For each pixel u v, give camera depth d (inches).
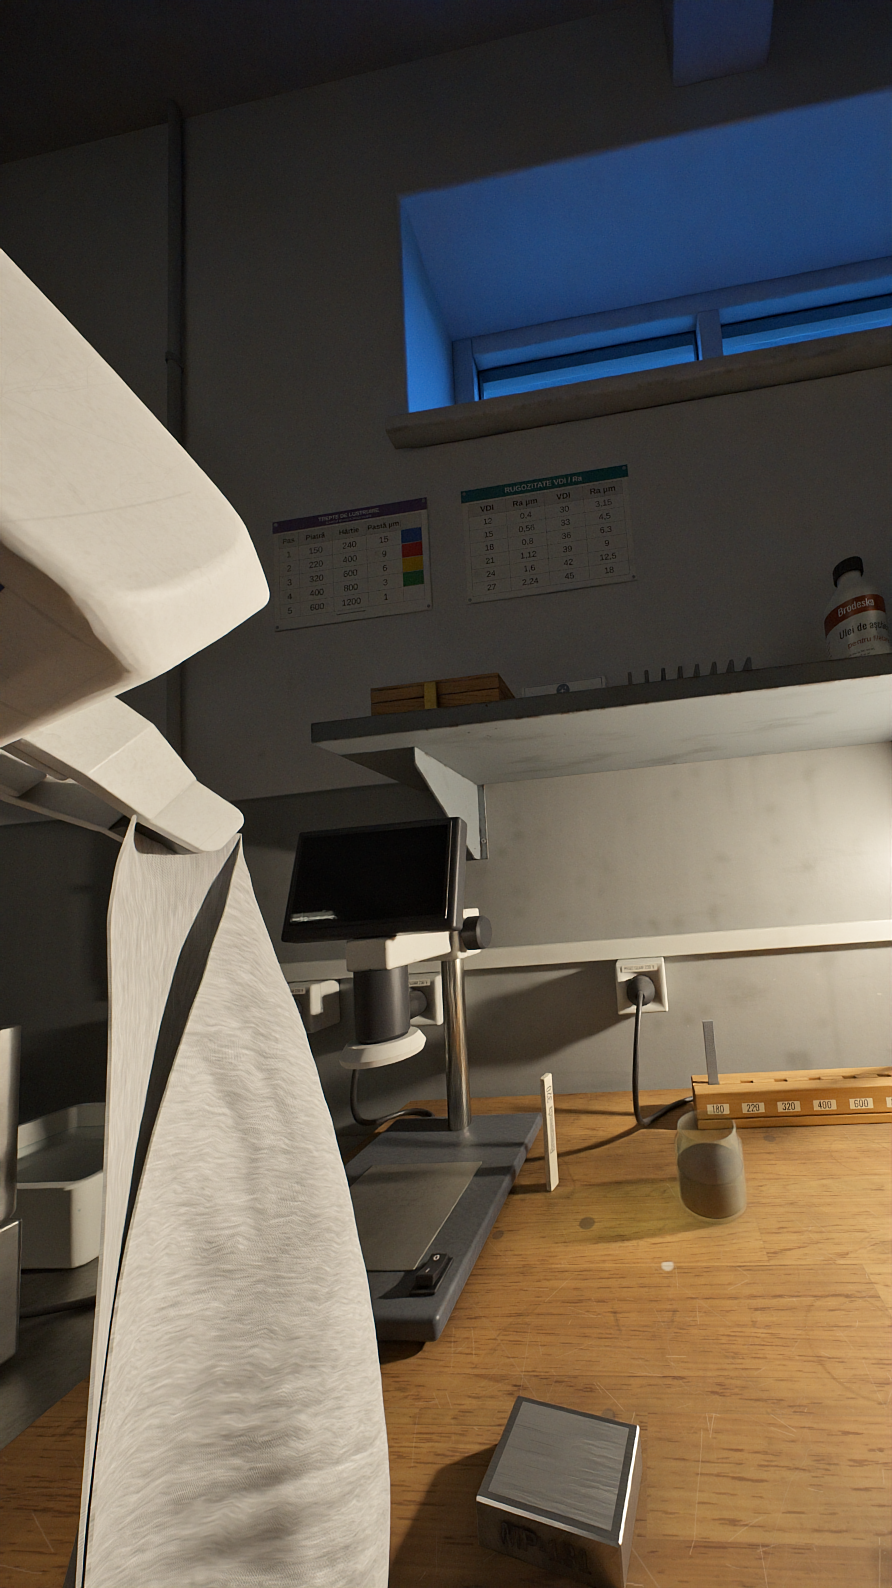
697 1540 7.15
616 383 26.47
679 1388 9.36
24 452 2.02
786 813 24.85
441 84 30.66
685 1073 24.30
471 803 25.41
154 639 2.51
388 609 27.93
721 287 36.18
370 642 27.98
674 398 27.18
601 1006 24.98
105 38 29.44
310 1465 5.34
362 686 27.80
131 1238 4.09
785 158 29.99
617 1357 10.10
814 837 24.61
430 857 15.14
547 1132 16.20
